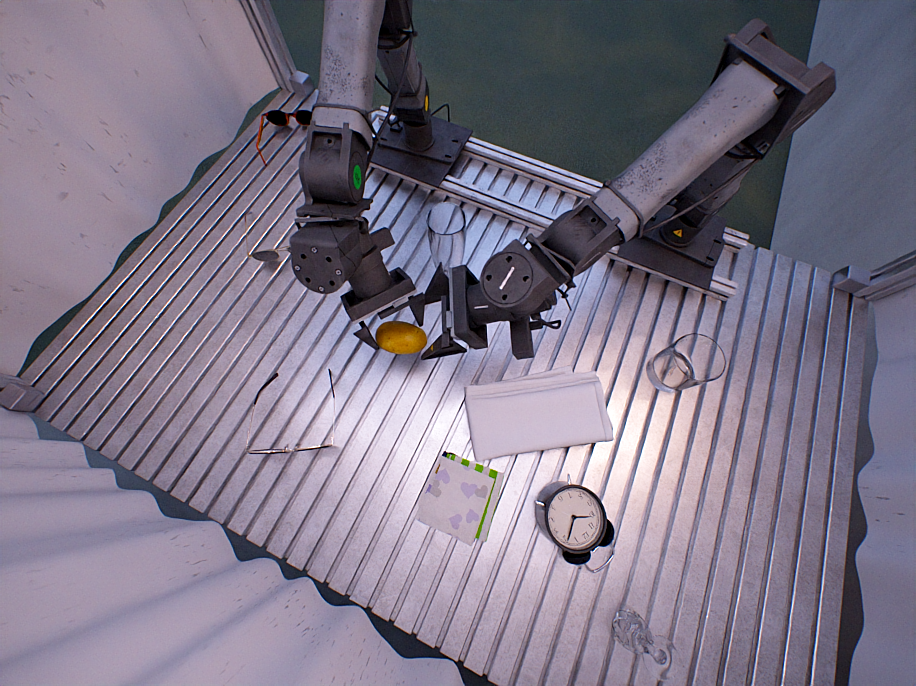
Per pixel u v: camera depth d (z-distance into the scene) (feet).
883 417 2.075
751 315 2.379
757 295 2.430
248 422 2.132
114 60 2.101
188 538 1.688
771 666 1.745
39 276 2.139
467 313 1.504
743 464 2.061
